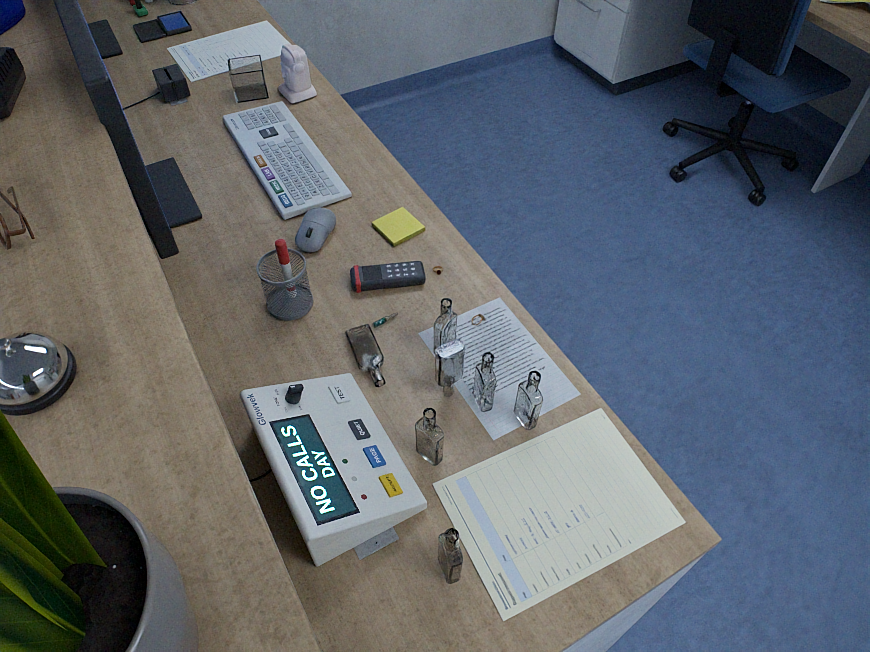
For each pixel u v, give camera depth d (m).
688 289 2.187
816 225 2.412
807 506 1.688
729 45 2.100
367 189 1.337
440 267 1.194
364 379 1.034
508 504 0.900
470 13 2.796
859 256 2.308
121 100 1.547
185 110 1.519
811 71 2.255
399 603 0.815
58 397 0.590
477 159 2.632
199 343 1.075
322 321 1.110
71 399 0.595
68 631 0.336
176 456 0.560
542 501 0.904
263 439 0.854
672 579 0.905
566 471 0.934
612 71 2.826
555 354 1.072
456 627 0.797
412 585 0.829
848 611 1.514
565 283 2.196
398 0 2.577
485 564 0.846
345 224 1.268
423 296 1.150
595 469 0.936
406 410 0.999
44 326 0.650
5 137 0.861
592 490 0.915
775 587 1.552
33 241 0.730
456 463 0.942
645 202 2.476
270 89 1.581
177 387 0.606
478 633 0.793
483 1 2.786
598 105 2.907
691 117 2.862
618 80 2.881
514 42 3.035
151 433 0.574
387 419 0.988
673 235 2.359
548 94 2.958
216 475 0.549
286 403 0.914
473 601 0.818
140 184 0.974
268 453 0.842
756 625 1.495
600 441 0.966
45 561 0.353
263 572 0.497
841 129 2.684
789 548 1.615
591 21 2.816
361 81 2.757
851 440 1.818
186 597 0.415
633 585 0.832
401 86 2.878
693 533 0.878
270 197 1.311
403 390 1.022
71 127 0.876
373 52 2.687
